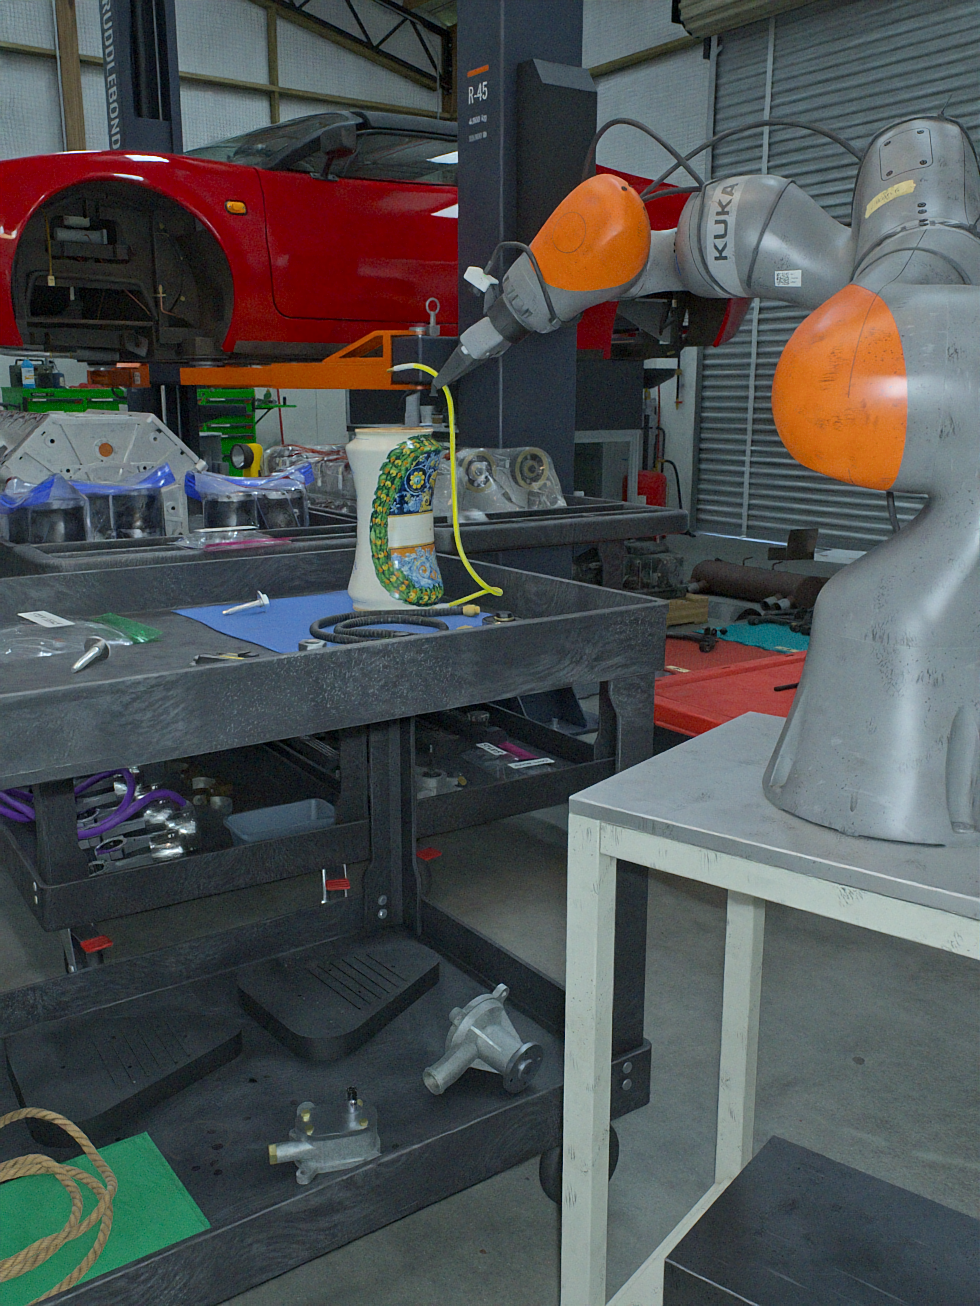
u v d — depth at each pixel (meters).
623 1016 1.553
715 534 9.021
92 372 5.031
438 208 4.300
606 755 2.798
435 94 11.154
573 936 1.112
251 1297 1.476
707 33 8.239
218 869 2.243
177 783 2.816
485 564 1.750
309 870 2.348
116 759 1.080
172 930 2.457
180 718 1.108
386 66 10.774
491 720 3.264
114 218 3.987
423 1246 1.560
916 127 1.238
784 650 5.015
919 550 0.983
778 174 8.098
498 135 3.420
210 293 4.107
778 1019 2.115
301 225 3.987
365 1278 1.506
